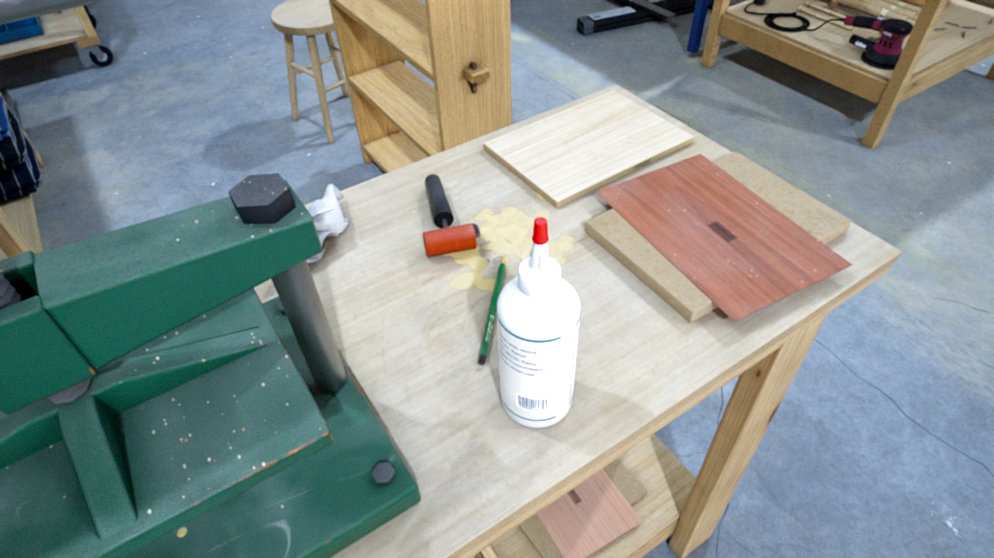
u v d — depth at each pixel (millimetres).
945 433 1474
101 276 378
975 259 1881
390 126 2311
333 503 497
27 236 1828
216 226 417
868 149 2305
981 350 1642
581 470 548
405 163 2193
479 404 591
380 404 595
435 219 760
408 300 690
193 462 423
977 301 1763
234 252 406
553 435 565
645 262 694
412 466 548
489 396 597
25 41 2818
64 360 381
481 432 569
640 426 569
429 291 699
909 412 1518
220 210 430
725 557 1291
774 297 650
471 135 1671
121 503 398
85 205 2223
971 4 2582
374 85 2046
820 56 2331
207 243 403
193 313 416
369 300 692
